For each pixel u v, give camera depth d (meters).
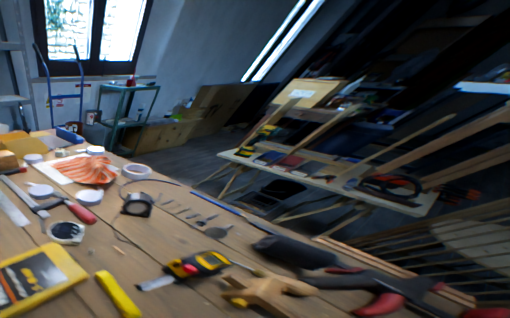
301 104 1.743
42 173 0.533
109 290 0.246
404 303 0.260
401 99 2.883
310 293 0.243
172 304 0.254
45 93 1.507
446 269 1.082
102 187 0.464
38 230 0.358
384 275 0.268
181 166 2.211
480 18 2.346
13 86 1.364
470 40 2.393
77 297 0.260
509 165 2.363
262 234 0.359
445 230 0.834
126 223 0.377
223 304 0.255
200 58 1.916
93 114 1.664
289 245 0.275
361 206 0.957
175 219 0.389
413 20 2.671
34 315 0.241
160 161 2.310
